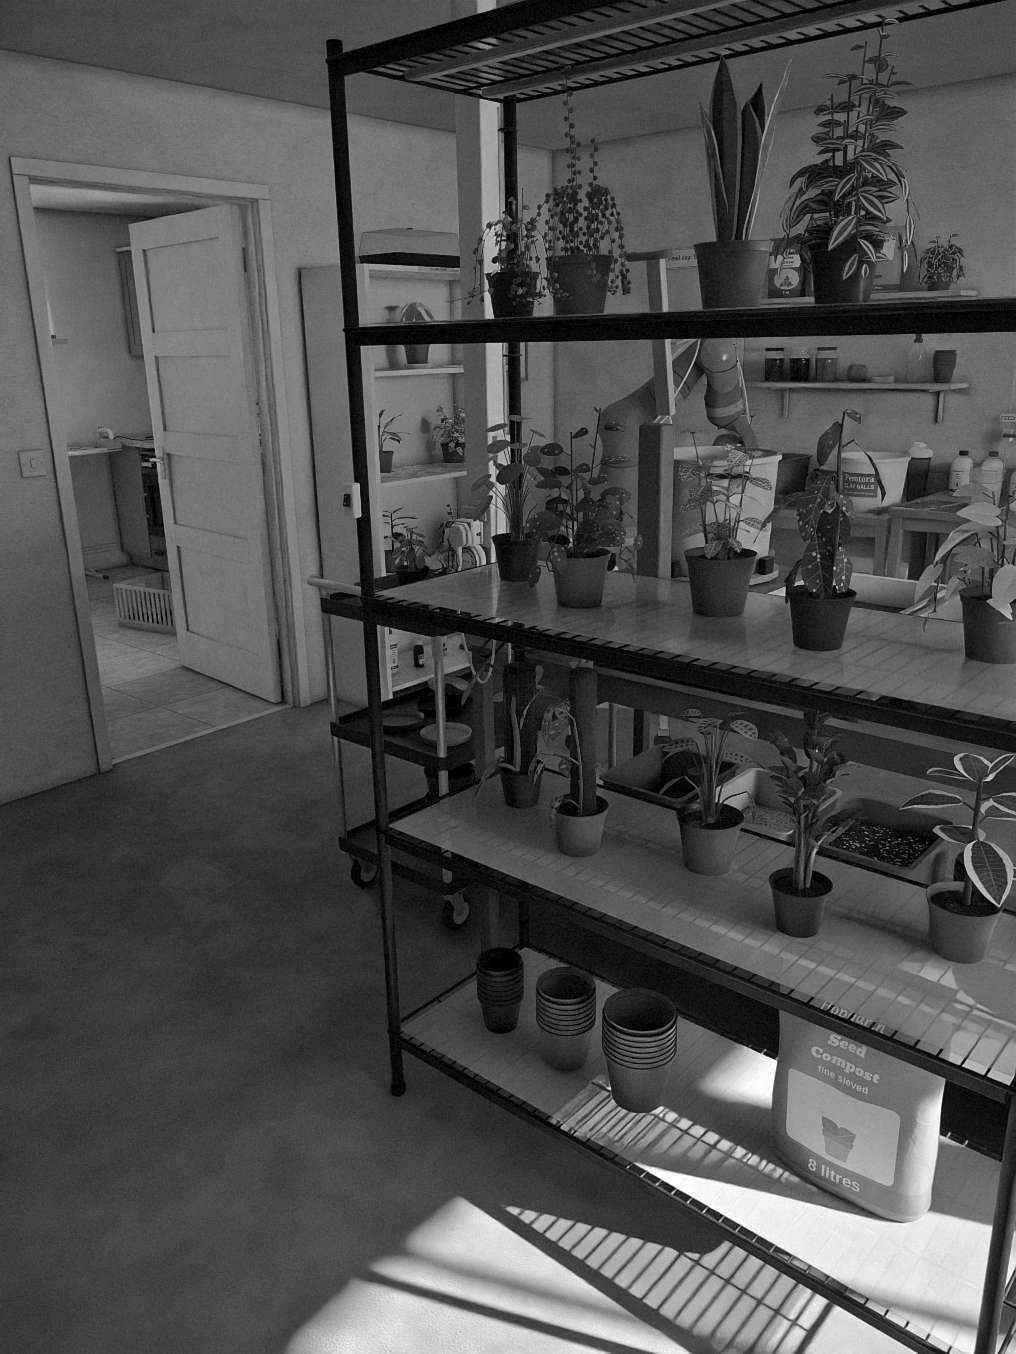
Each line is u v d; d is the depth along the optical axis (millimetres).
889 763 1849
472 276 2178
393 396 4667
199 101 3774
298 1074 2292
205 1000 2559
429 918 2903
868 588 2095
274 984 2618
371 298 4475
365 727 2915
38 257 3441
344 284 1742
